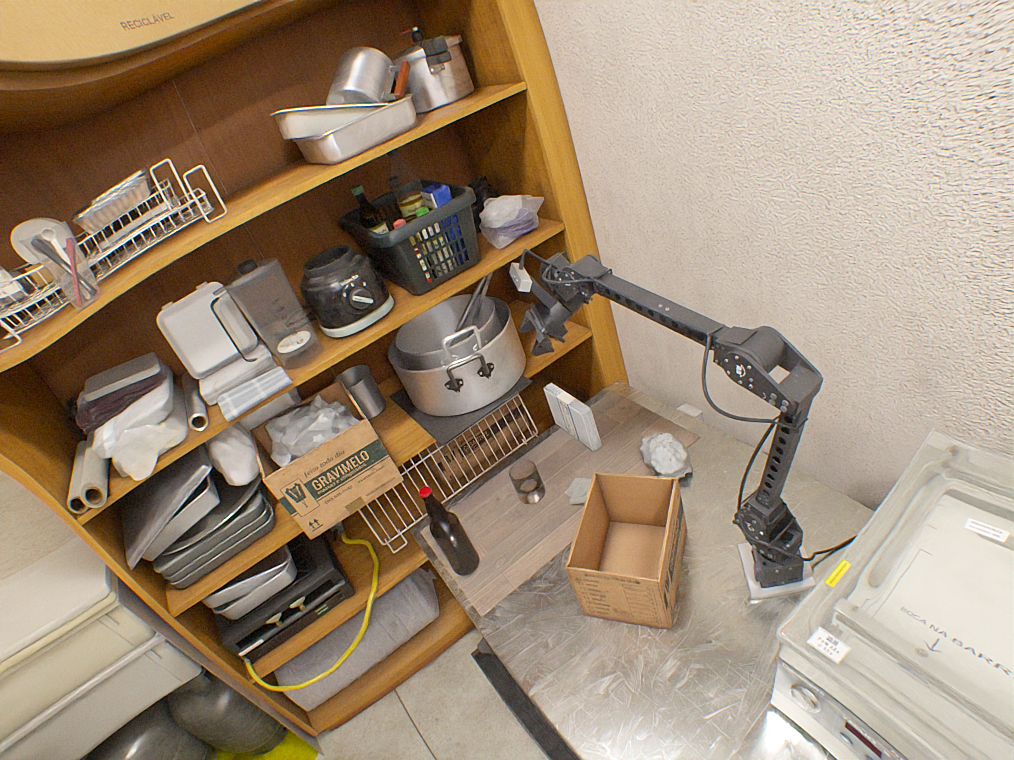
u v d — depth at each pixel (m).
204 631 1.502
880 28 0.720
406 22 1.580
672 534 1.125
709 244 1.304
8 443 1.052
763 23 0.853
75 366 1.415
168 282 1.497
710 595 1.141
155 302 1.495
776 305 1.234
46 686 1.347
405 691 1.920
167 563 1.353
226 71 1.373
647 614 1.100
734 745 0.871
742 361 0.825
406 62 1.306
